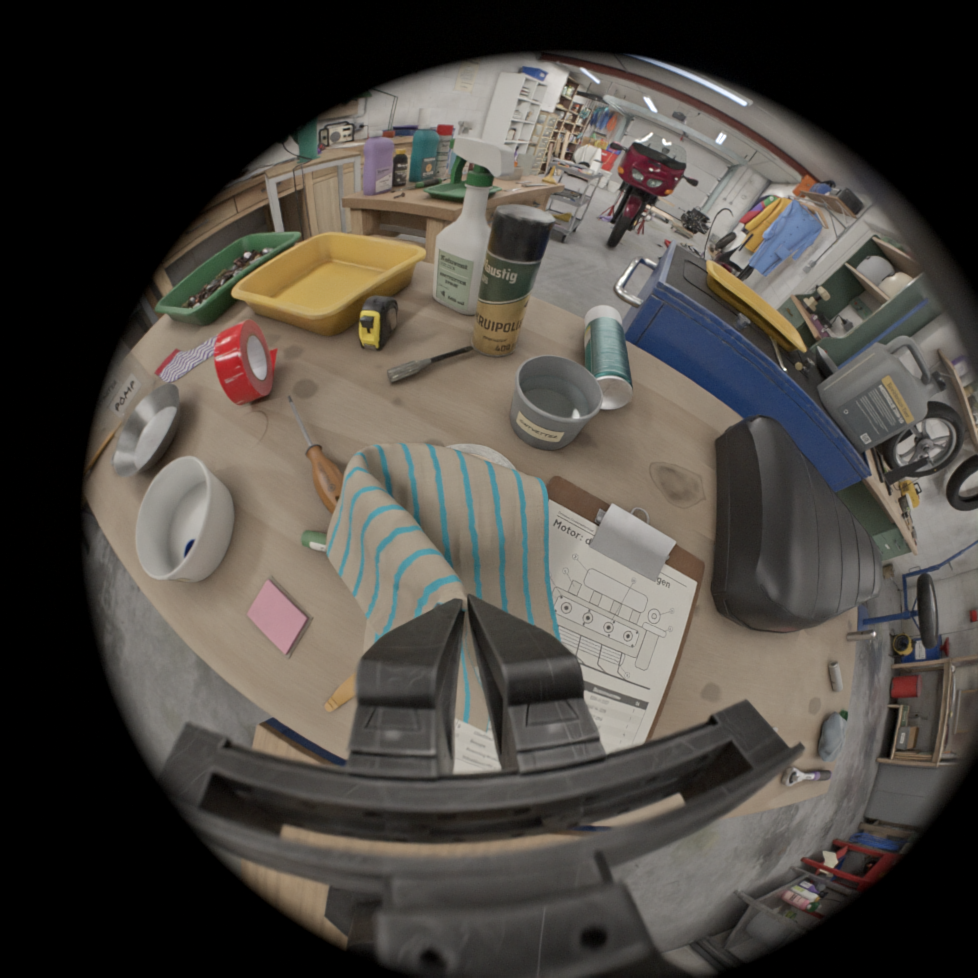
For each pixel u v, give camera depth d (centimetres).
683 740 5.8
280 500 23.7
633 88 134.4
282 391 26.5
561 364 32.4
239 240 23.8
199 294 21.0
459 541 23.8
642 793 6.3
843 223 121.8
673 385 47.5
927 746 124.3
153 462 15.6
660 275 40.1
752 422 36.7
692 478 41.4
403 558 14.9
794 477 33.4
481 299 29.4
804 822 112.7
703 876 86.0
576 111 234.3
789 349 50.6
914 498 137.6
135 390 13.5
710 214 445.0
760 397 50.2
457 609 10.8
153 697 39.4
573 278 195.9
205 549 16.5
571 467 35.5
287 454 25.1
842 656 43.8
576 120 255.6
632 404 42.3
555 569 30.7
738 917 73.2
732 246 430.8
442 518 23.5
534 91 119.0
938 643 160.9
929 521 158.6
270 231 89.1
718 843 95.9
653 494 38.1
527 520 26.5
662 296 40.9
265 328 27.4
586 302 186.9
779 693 35.6
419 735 5.0
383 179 44.7
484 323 32.2
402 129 89.5
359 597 21.7
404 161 44.7
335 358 30.1
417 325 35.5
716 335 43.6
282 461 24.7
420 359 33.8
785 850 101.2
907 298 64.0
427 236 62.2
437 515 23.4
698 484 41.5
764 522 30.7
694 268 51.3
